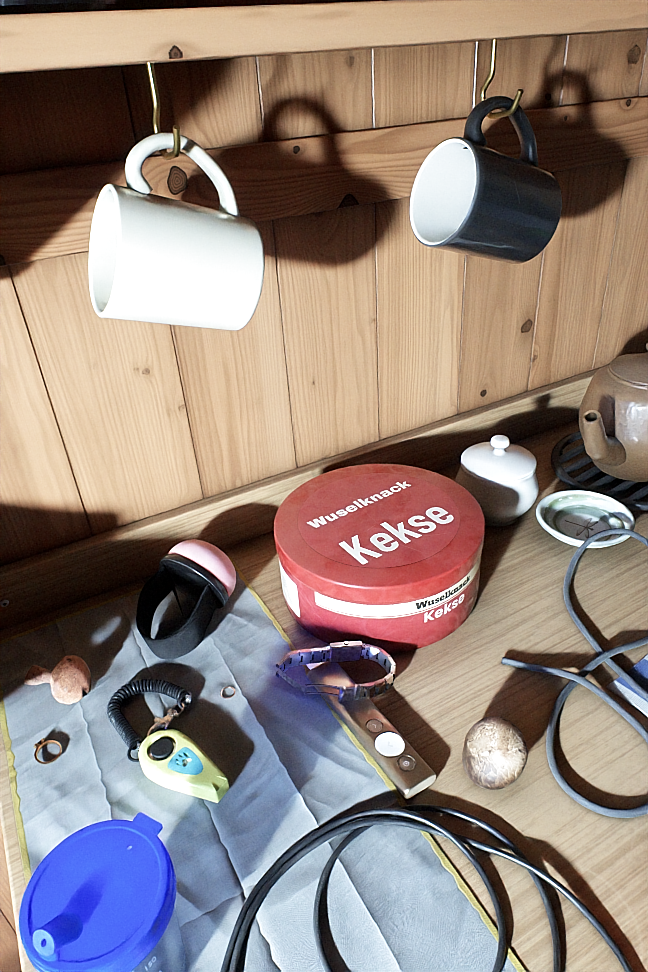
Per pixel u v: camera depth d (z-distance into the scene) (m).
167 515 0.669
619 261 0.834
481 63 0.624
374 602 0.545
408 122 0.615
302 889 0.417
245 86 0.534
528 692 0.535
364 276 0.666
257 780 0.482
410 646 0.575
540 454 0.840
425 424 0.800
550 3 0.395
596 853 0.426
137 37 0.304
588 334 0.868
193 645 0.583
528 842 0.435
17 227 0.489
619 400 0.697
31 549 0.625
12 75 0.459
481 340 0.782
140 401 0.612
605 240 0.806
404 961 0.381
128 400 0.606
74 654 0.598
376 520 0.607
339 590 0.545
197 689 0.556
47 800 0.479
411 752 0.482
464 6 0.371
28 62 0.289
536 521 0.724
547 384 0.873
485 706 0.526
